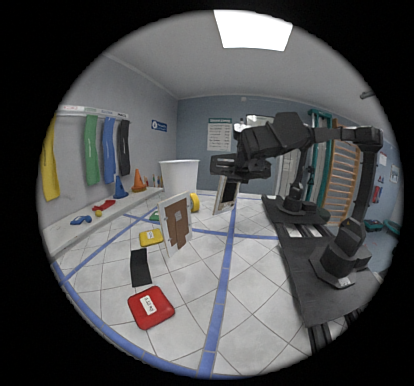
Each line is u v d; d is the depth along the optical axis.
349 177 1.717
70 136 0.442
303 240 0.447
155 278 0.314
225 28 0.405
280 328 0.171
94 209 0.638
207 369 0.086
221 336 0.169
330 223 1.986
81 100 0.413
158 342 0.130
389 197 1.423
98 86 0.502
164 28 0.344
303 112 1.603
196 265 0.393
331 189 1.805
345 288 0.185
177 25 0.343
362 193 0.202
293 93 1.362
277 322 0.190
